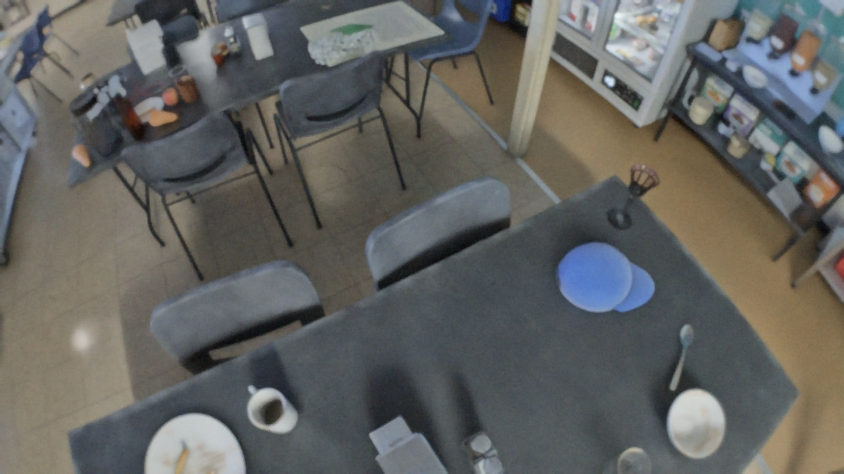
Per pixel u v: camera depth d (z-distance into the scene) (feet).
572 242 3.496
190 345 3.143
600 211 3.695
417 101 8.522
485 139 7.798
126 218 6.819
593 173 7.279
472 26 7.183
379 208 6.831
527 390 2.763
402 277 3.671
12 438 4.154
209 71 5.310
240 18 6.354
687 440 2.423
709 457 2.339
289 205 6.902
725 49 6.031
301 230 6.590
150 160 4.315
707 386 2.667
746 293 5.706
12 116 7.537
